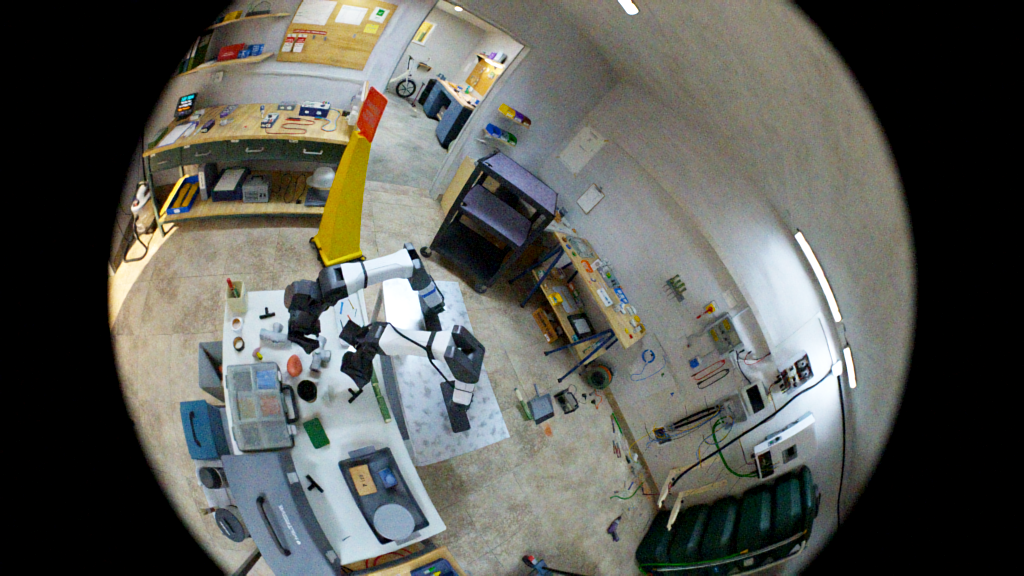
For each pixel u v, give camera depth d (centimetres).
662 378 210.2
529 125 222.2
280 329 58.7
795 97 27.3
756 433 129.2
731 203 154.5
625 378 239.8
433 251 231.9
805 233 89.0
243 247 108.8
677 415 195.0
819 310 93.9
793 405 104.5
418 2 83.5
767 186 112.8
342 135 116.7
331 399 62.1
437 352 52.1
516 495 137.2
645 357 224.4
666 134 188.1
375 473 56.2
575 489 162.6
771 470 97.4
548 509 139.9
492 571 88.3
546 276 238.0
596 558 120.3
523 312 257.8
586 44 159.5
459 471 129.9
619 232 240.5
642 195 218.1
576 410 219.0
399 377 79.0
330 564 20.4
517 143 258.2
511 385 195.8
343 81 116.0
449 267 232.6
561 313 235.6
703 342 181.7
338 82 114.2
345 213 127.5
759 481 109.4
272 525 17.6
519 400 191.1
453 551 89.8
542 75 186.1
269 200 122.3
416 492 59.7
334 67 100.7
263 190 109.9
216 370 62.4
